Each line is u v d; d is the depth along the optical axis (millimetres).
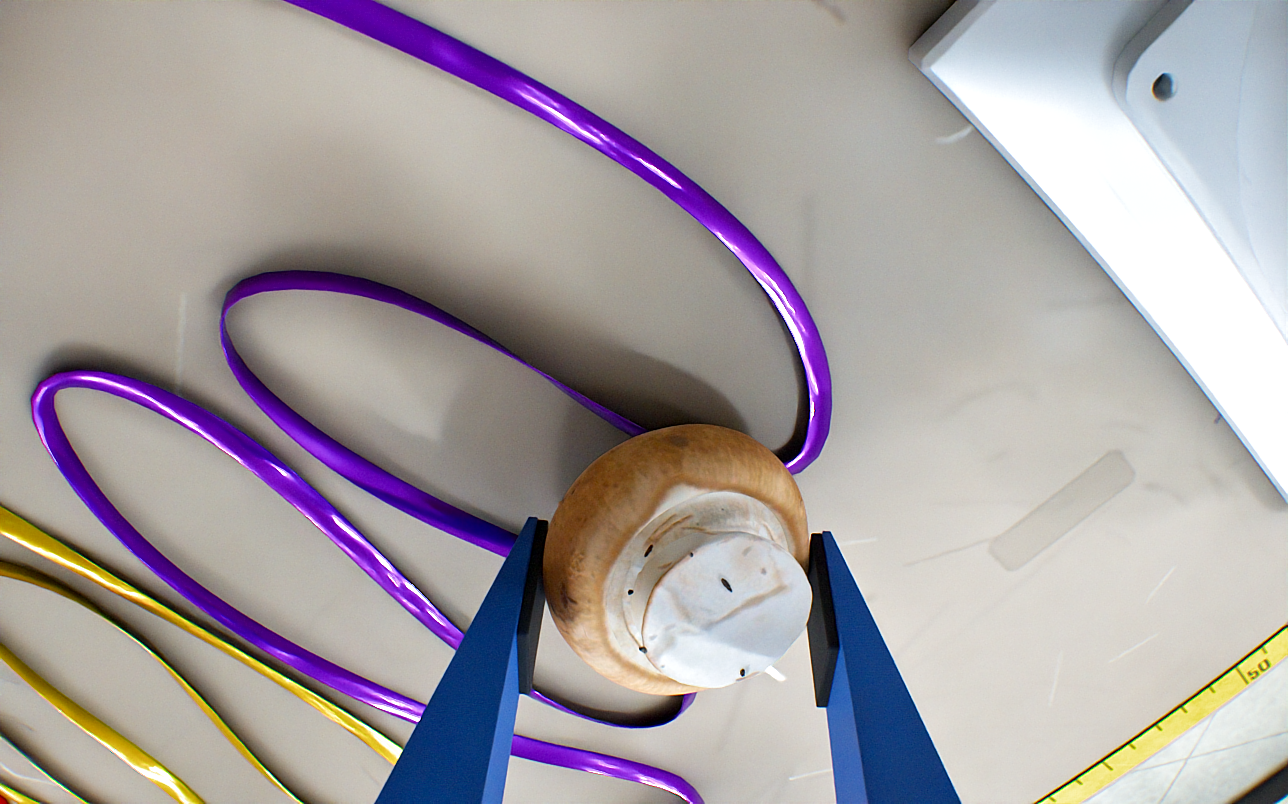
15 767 246
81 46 149
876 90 172
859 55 168
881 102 173
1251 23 155
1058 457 224
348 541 210
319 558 215
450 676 164
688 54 165
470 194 174
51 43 148
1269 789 2180
